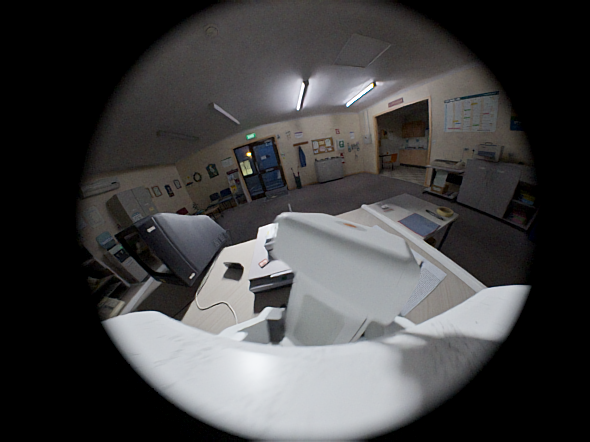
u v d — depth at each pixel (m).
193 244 0.503
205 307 0.370
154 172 2.329
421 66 0.998
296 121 3.697
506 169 0.642
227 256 0.672
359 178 4.253
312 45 0.821
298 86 1.736
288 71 1.256
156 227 0.316
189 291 0.445
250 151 3.816
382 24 0.477
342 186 3.747
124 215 1.265
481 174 1.002
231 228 2.712
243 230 2.480
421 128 3.584
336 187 3.773
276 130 3.700
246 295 0.419
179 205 3.254
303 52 0.922
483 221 1.010
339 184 4.014
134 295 0.363
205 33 0.354
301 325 0.055
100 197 0.883
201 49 0.486
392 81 1.621
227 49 0.611
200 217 0.646
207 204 4.194
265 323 0.057
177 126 1.498
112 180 1.079
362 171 5.073
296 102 2.429
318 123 3.869
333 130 4.082
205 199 4.091
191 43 0.383
